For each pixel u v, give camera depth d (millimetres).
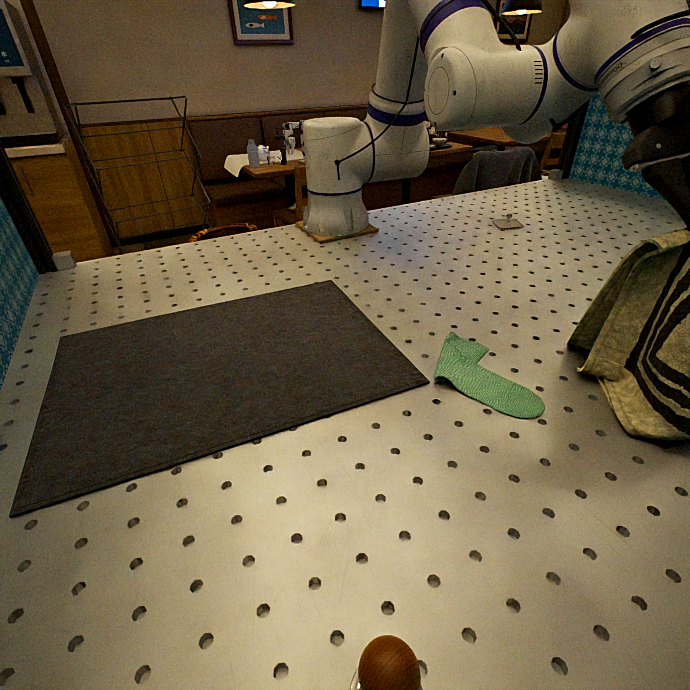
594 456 498
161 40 2981
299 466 497
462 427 543
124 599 377
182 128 3314
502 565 393
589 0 481
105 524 440
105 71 2926
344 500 457
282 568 396
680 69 441
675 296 495
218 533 428
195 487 476
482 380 618
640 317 558
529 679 320
